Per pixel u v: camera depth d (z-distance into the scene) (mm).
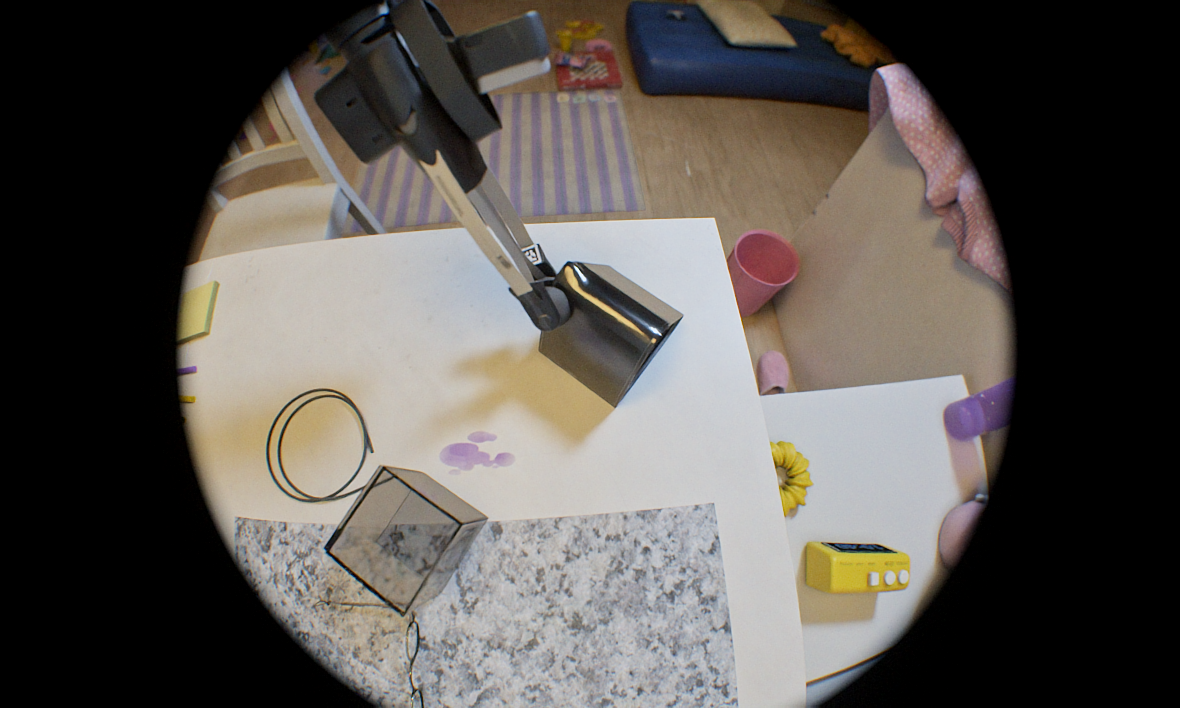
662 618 294
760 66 1545
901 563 392
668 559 312
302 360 370
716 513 329
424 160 203
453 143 206
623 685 272
